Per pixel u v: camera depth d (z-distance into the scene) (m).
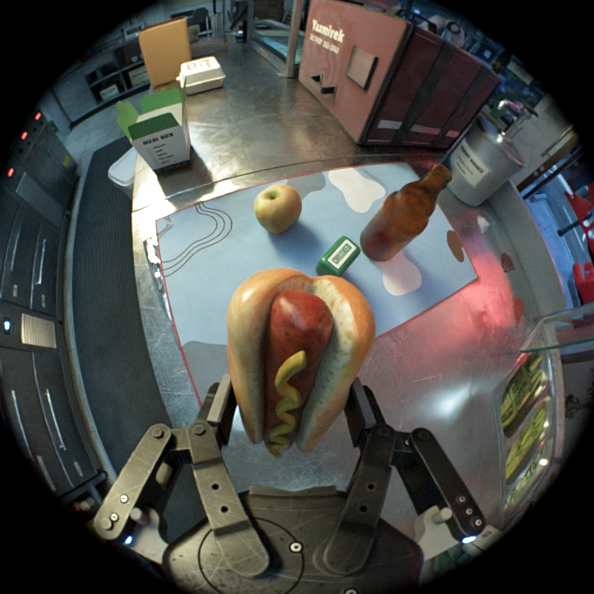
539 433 0.299
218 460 0.063
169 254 0.307
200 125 0.404
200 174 0.359
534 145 0.864
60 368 0.793
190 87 0.422
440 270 0.357
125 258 1.186
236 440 0.248
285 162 0.386
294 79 0.518
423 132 0.406
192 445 0.070
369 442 0.077
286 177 0.374
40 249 0.800
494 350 0.329
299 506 0.052
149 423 0.941
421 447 0.070
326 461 0.252
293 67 0.481
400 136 0.415
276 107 0.448
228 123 0.411
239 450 0.244
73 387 0.891
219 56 0.575
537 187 1.053
